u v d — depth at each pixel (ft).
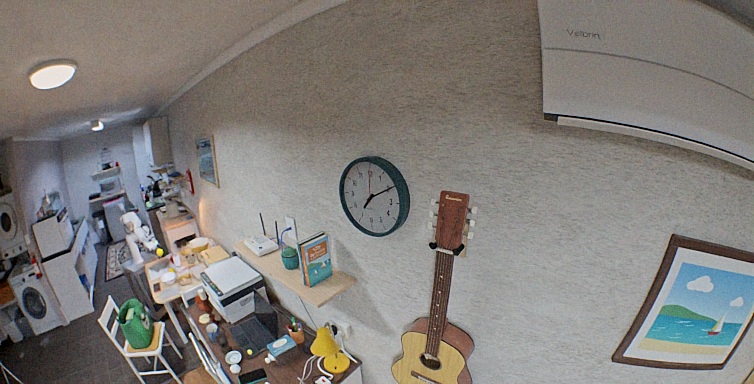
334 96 2.909
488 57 1.843
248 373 3.346
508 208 2.069
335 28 2.654
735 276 0.617
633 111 0.957
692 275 1.014
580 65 1.003
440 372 2.557
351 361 3.892
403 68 2.318
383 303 3.276
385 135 2.631
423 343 2.591
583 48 0.949
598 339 1.690
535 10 1.489
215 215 6.810
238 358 3.617
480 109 2.010
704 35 0.401
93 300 6.051
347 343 4.123
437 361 2.905
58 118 3.761
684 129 0.754
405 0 2.091
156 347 4.058
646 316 1.311
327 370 3.672
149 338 4.083
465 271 2.455
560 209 1.796
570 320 1.866
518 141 1.891
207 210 7.312
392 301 3.166
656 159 1.210
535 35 1.563
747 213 0.548
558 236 1.844
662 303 1.226
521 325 2.190
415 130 2.419
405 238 2.800
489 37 1.784
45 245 3.755
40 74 1.006
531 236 1.991
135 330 3.720
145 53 2.846
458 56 1.987
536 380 2.163
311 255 3.168
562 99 1.209
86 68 2.112
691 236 1.047
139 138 11.925
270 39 3.414
